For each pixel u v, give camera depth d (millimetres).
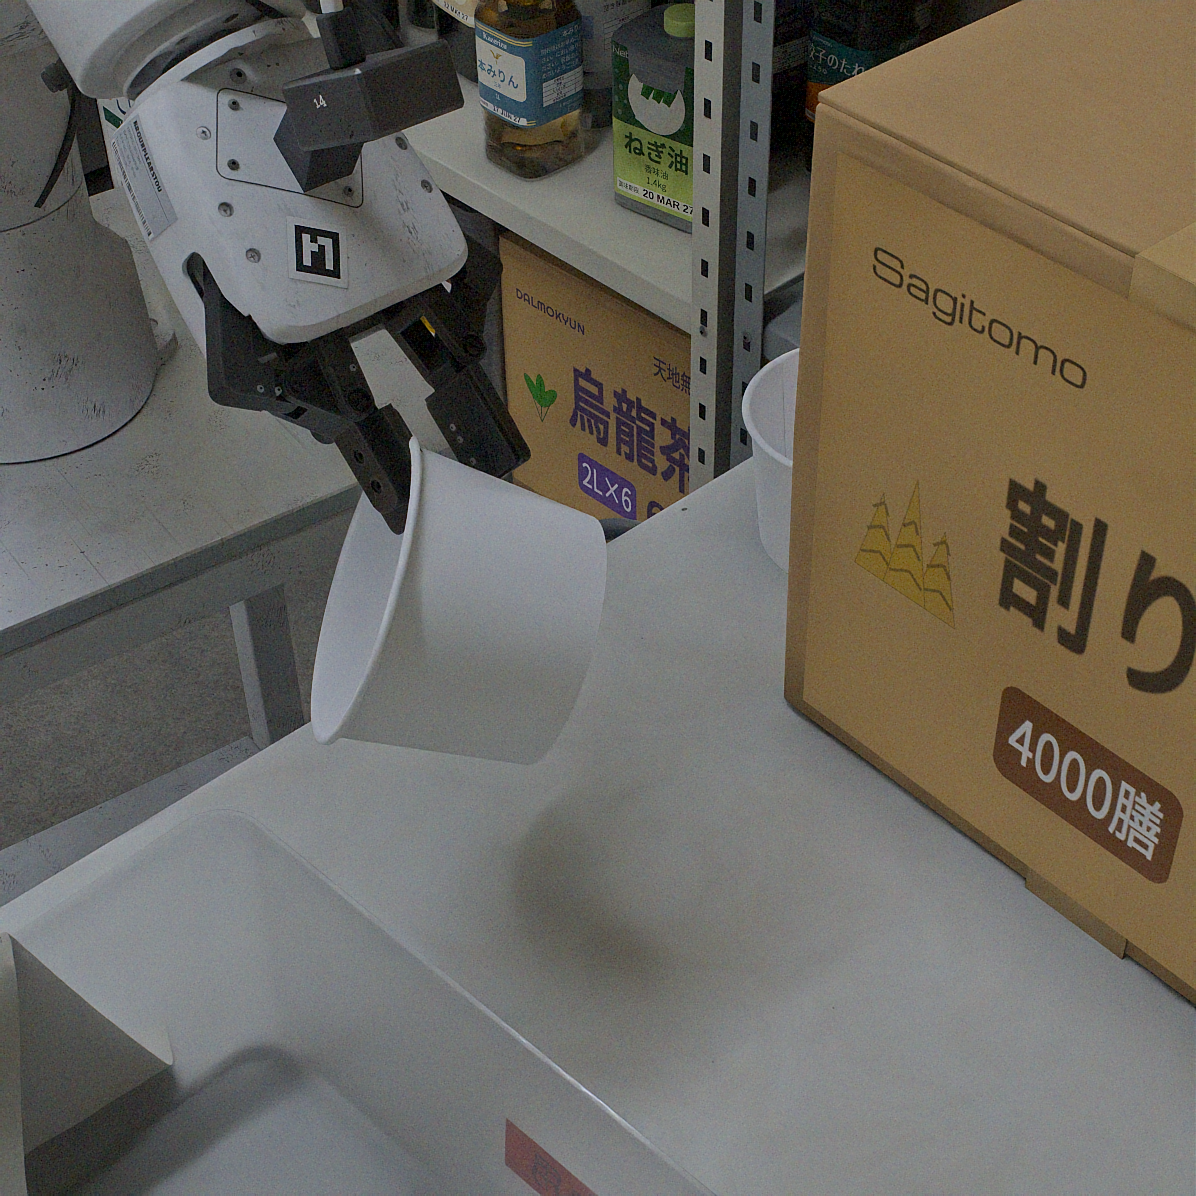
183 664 2225
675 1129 765
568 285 2045
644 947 830
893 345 760
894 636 840
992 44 763
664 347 1979
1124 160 698
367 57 701
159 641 2254
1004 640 786
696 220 1745
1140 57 754
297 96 685
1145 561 708
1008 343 713
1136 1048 789
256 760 912
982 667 804
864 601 845
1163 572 704
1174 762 742
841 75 1874
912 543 804
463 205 2094
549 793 894
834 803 887
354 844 874
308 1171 755
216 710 2171
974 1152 756
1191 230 663
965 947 827
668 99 1824
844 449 811
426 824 882
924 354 749
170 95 705
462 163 2004
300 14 745
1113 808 781
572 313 2061
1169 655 720
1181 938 784
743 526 1029
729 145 1684
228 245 701
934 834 873
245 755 1670
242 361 706
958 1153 756
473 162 2005
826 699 899
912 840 870
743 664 953
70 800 2078
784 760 907
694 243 1761
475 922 841
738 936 833
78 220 1151
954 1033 796
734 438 1847
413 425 1212
